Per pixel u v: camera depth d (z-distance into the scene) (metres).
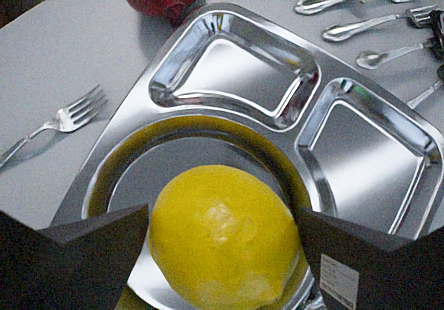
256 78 0.244
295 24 0.260
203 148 0.236
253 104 0.240
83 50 0.259
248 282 0.082
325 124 0.235
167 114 0.221
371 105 0.226
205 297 0.085
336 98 0.237
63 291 0.054
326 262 0.082
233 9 0.234
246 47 0.248
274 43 0.234
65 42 0.262
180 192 0.101
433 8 0.266
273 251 0.086
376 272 0.058
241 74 0.245
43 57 0.259
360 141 0.232
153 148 0.237
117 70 0.254
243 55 0.248
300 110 0.221
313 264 0.092
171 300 0.218
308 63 0.230
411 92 0.247
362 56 0.226
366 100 0.226
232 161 0.234
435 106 0.245
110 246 0.077
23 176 0.239
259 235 0.086
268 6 0.264
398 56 0.231
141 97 0.223
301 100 0.226
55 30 0.265
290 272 0.094
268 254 0.085
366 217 0.222
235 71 0.245
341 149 0.232
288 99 0.239
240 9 0.233
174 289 0.096
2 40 0.266
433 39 0.256
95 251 0.068
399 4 0.266
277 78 0.244
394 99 0.218
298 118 0.218
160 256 0.096
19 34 0.266
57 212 0.211
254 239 0.085
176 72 0.239
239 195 0.095
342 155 0.231
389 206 0.223
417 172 0.226
